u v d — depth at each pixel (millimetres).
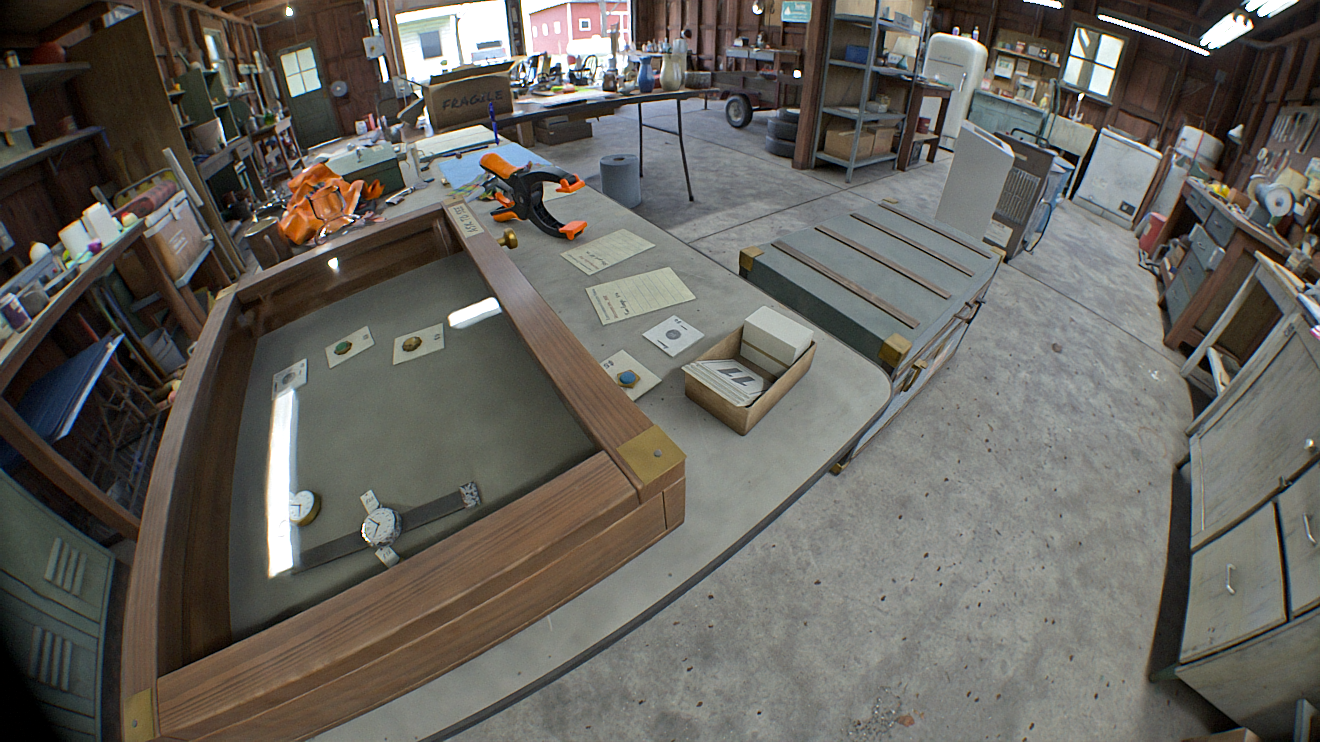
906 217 1319
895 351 778
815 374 416
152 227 1013
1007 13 3500
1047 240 2518
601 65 8890
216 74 2084
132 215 862
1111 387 1307
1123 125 3024
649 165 3260
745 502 304
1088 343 1550
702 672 690
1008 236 2074
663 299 514
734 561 902
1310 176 755
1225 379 957
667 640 747
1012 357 1480
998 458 1097
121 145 997
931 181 3348
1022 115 3636
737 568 887
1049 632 647
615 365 419
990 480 1037
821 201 2724
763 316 406
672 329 465
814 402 386
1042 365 1436
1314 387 360
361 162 839
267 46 4063
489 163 619
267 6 3211
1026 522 908
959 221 1839
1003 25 3646
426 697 168
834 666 686
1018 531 890
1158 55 2321
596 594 242
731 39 7264
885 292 943
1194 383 1274
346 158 905
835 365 427
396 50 1608
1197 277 1369
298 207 656
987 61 4019
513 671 193
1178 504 819
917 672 648
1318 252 679
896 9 2924
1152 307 1843
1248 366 770
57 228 625
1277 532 319
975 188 1705
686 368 352
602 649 220
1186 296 1444
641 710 620
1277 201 802
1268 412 522
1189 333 1388
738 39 6575
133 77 894
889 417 1149
